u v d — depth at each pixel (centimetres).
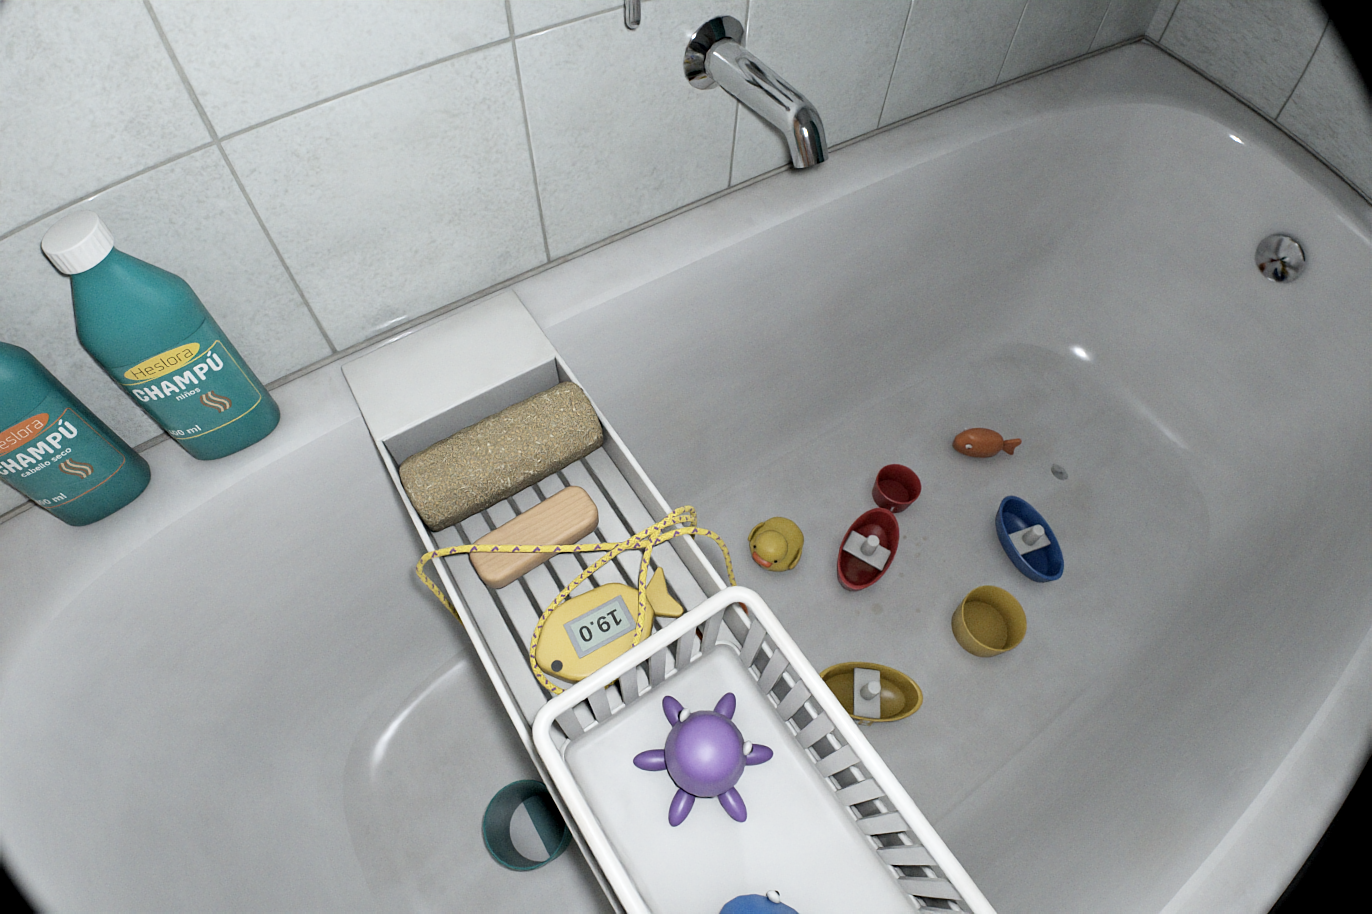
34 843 38.6
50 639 44.2
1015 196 86.5
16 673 42.1
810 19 57.3
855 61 64.2
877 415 103.5
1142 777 54.0
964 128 74.9
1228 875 35.1
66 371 43.4
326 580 64.3
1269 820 36.6
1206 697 58.9
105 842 45.4
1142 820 47.0
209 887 53.2
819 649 85.4
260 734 66.1
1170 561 90.1
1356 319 73.0
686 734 38.6
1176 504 94.6
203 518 50.2
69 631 45.4
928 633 86.4
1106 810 53.3
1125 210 92.6
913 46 66.8
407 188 49.0
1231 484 90.4
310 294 50.9
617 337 64.7
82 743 46.9
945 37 68.3
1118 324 101.2
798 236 69.1
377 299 54.8
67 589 45.1
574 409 50.6
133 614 49.7
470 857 71.9
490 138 49.7
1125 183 89.6
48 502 44.0
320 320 53.1
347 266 51.0
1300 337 80.5
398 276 54.3
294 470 53.3
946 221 82.8
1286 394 83.8
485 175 51.8
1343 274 73.0
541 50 46.7
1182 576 87.9
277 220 45.1
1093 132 82.6
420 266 54.7
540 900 70.0
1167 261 92.8
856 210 71.4
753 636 39.9
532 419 49.8
